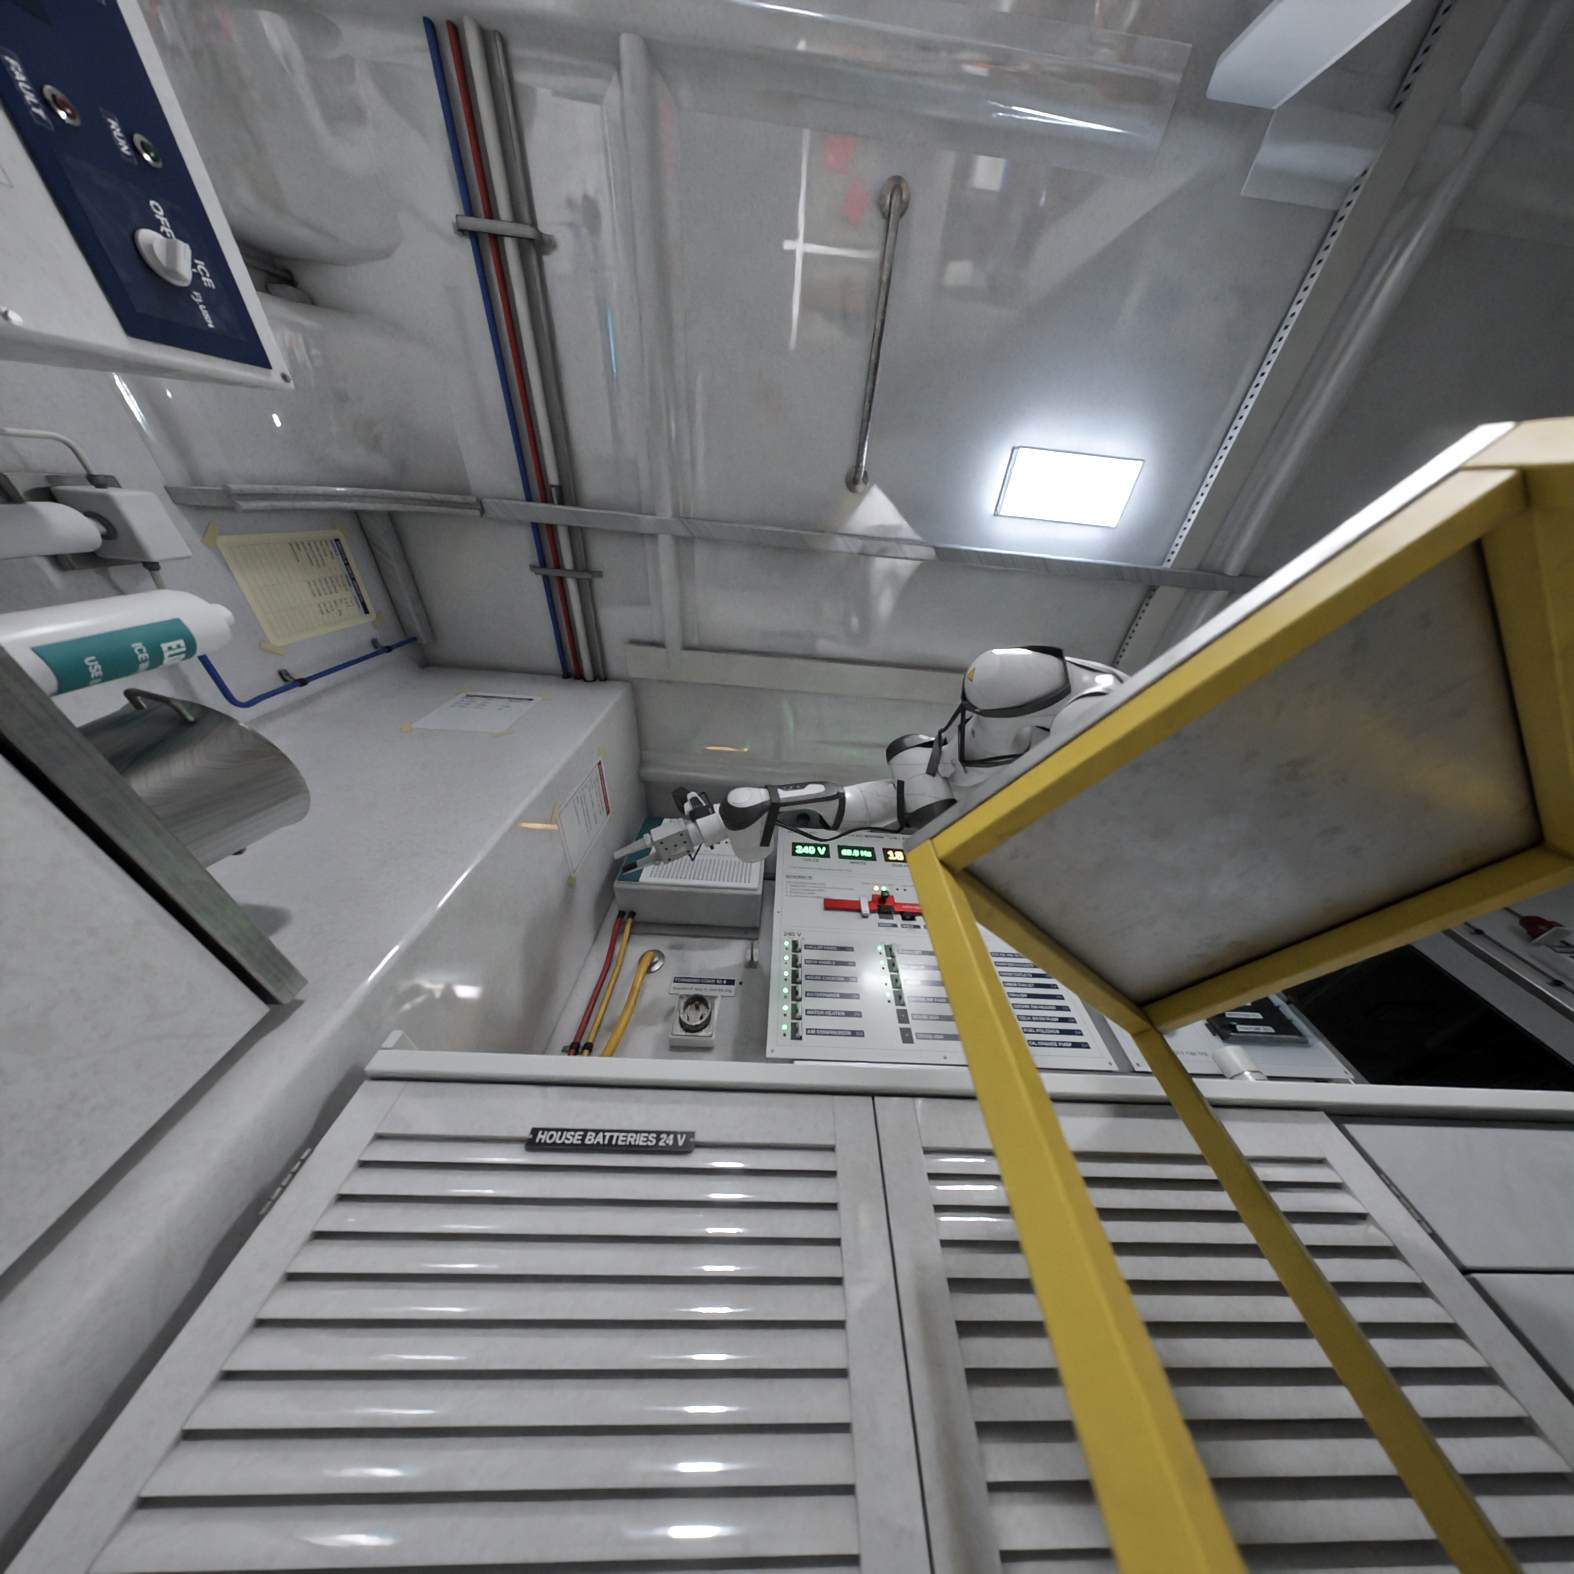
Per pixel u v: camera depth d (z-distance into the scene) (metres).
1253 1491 0.350
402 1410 0.342
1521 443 0.214
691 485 1.133
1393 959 2.290
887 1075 0.557
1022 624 1.333
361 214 0.874
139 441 0.746
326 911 0.626
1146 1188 0.503
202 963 0.426
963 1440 0.351
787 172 0.854
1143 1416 0.139
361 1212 0.430
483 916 0.758
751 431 1.073
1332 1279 0.450
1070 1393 0.152
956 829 0.352
